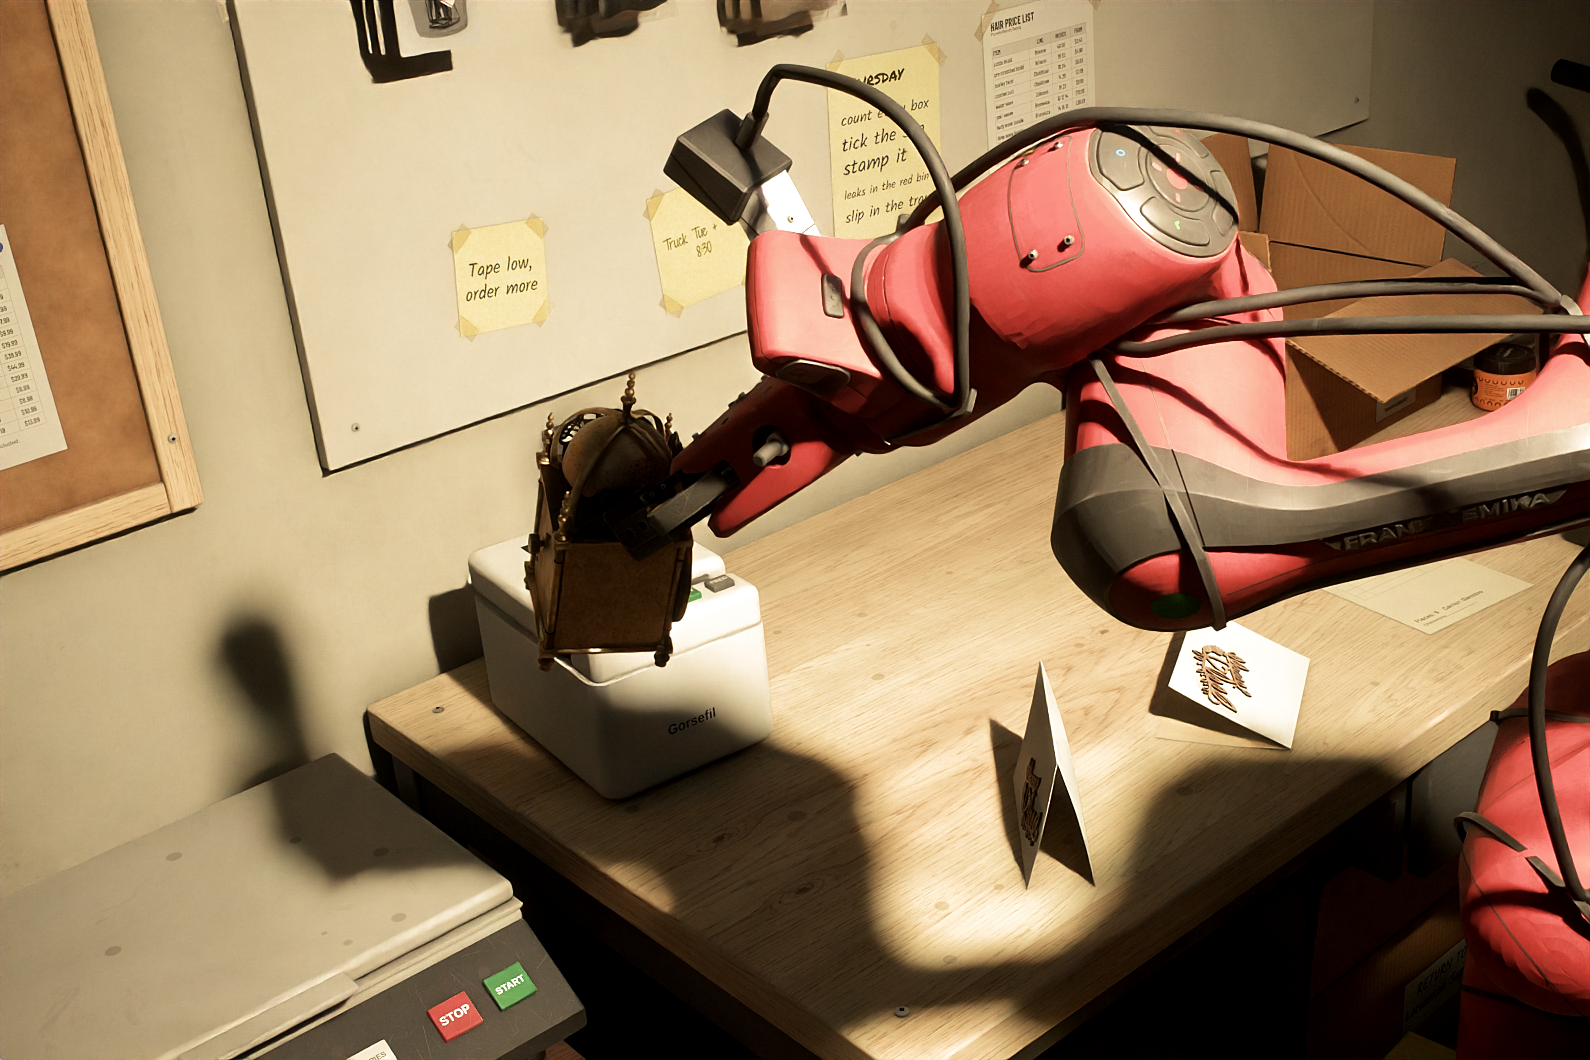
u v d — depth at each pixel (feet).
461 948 4.296
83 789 4.890
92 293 4.511
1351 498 2.408
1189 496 2.426
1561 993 2.889
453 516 5.425
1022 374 2.615
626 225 5.481
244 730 5.159
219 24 4.586
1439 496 2.387
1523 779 3.046
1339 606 5.402
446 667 5.551
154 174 4.580
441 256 5.102
